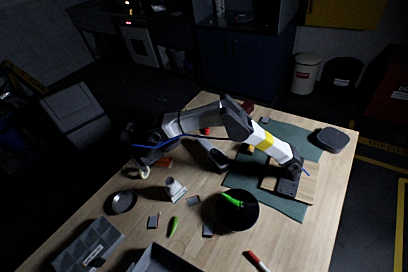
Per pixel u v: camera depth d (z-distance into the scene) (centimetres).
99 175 206.2
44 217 181.2
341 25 187.0
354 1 171.6
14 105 205.1
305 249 65.8
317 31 225.2
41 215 182.9
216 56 238.2
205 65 256.3
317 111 232.9
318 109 235.0
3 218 185.3
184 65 303.5
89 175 207.8
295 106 243.0
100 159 191.4
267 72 217.2
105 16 294.3
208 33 223.4
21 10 295.0
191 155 98.0
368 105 201.0
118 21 290.2
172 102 277.3
